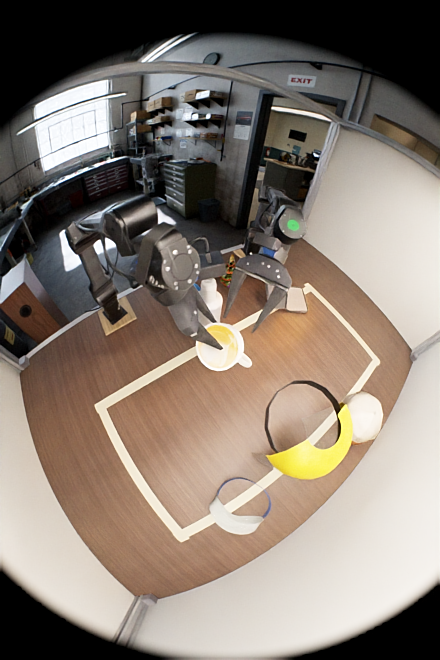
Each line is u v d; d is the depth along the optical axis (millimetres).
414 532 119
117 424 531
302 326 775
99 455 474
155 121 1802
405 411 532
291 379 664
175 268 213
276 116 3467
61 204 2967
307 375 677
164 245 191
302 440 569
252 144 1411
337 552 224
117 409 553
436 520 96
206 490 475
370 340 794
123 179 3089
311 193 836
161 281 214
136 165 2729
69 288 1817
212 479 493
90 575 182
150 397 586
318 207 889
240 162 1731
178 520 417
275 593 180
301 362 699
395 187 453
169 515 421
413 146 720
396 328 866
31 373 543
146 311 731
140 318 713
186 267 224
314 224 988
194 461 513
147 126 2099
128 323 698
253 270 412
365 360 737
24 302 618
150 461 495
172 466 498
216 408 595
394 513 212
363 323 837
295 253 1019
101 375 595
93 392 563
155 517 411
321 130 3022
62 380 560
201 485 481
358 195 647
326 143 529
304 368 689
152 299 760
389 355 770
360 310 877
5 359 438
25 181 1597
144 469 481
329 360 716
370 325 839
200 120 1414
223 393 620
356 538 229
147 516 408
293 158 4356
